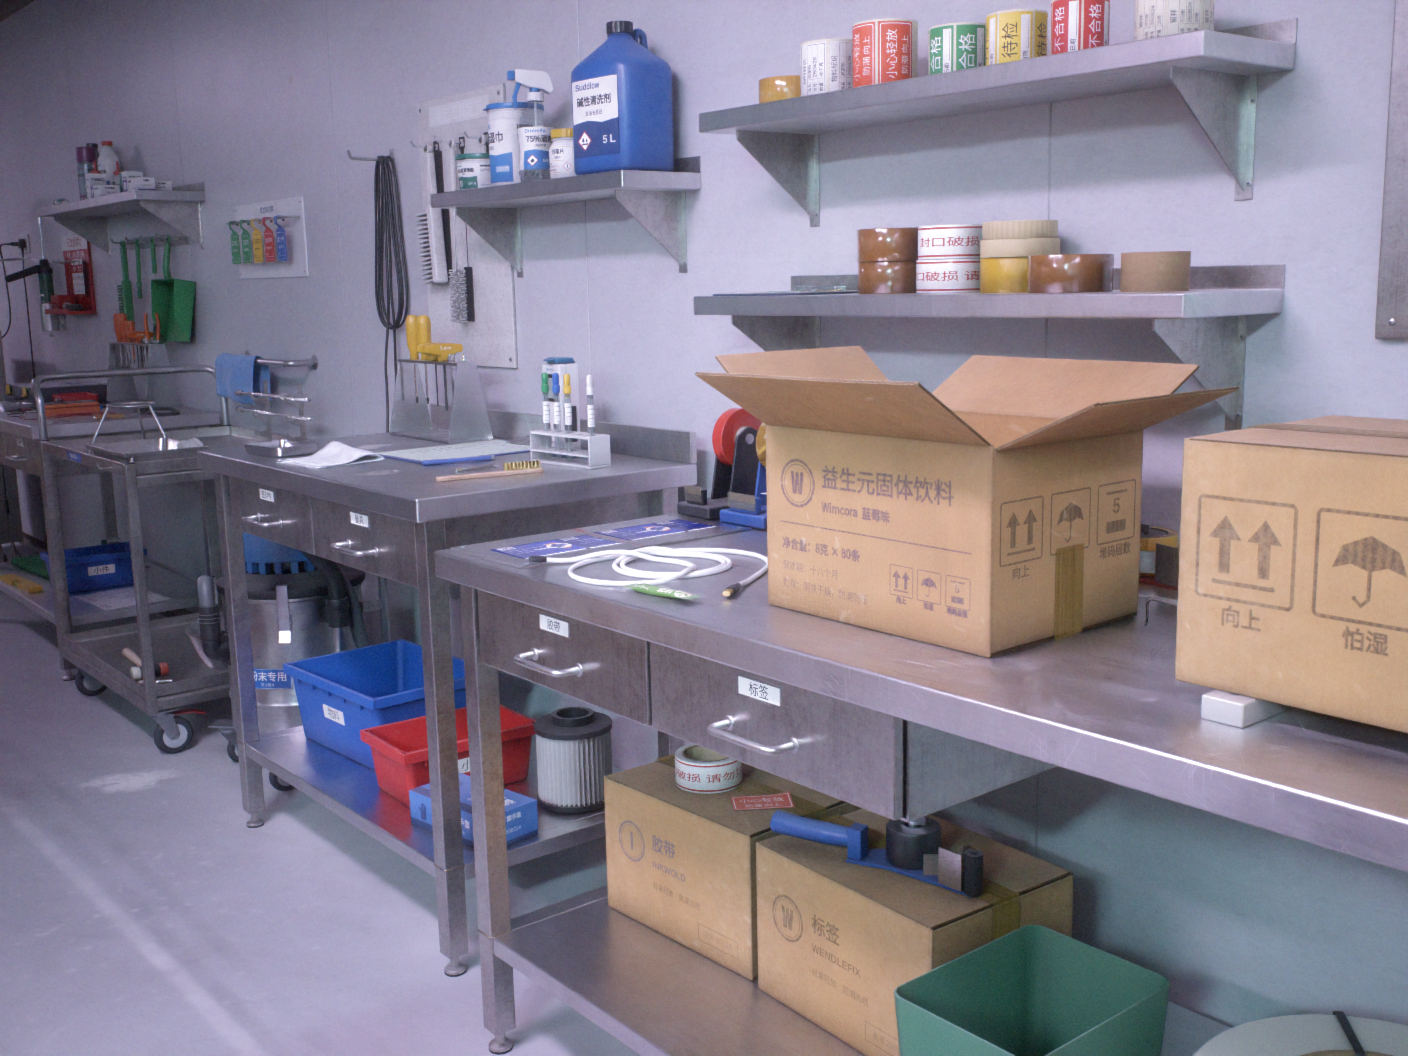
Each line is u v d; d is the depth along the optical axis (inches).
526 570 75.77
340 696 115.07
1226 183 70.19
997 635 56.43
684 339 105.41
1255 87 68.31
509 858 97.91
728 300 87.64
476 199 112.45
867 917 69.56
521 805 99.28
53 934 104.16
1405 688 43.40
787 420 62.82
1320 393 67.82
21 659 182.95
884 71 79.00
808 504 63.42
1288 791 41.75
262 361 159.99
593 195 105.80
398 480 97.57
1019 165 79.77
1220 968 76.24
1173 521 74.98
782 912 75.27
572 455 101.96
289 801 130.09
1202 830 76.02
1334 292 66.66
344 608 129.93
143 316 200.71
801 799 82.44
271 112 157.82
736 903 78.93
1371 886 68.99
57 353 237.52
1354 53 64.52
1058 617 58.87
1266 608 46.67
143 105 189.66
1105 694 51.26
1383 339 65.15
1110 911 81.49
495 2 119.53
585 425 112.56
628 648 69.76
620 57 97.80
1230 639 47.85
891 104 76.64
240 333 173.24
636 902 86.29
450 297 127.71
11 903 109.63
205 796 131.87
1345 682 44.87
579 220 114.02
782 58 93.50
